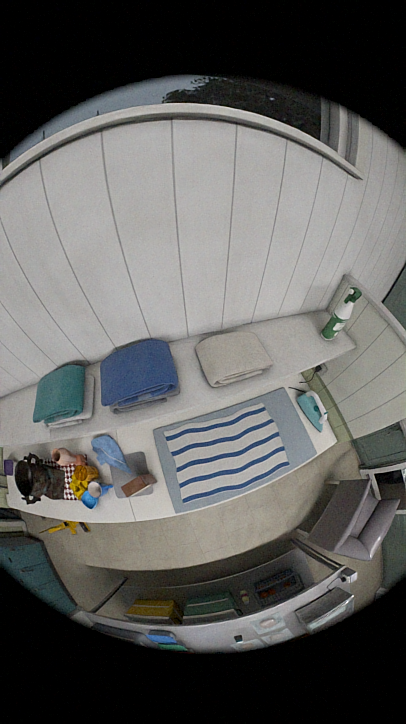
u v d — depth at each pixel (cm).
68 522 87.8
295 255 45.5
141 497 69.6
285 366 56.7
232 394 51.1
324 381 91.8
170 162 17.4
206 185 23.8
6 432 35.8
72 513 55.7
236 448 85.5
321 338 65.0
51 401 36.5
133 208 23.9
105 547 90.7
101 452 79.4
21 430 38.3
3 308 23.2
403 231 33.2
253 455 83.1
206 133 12.4
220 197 26.9
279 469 78.0
